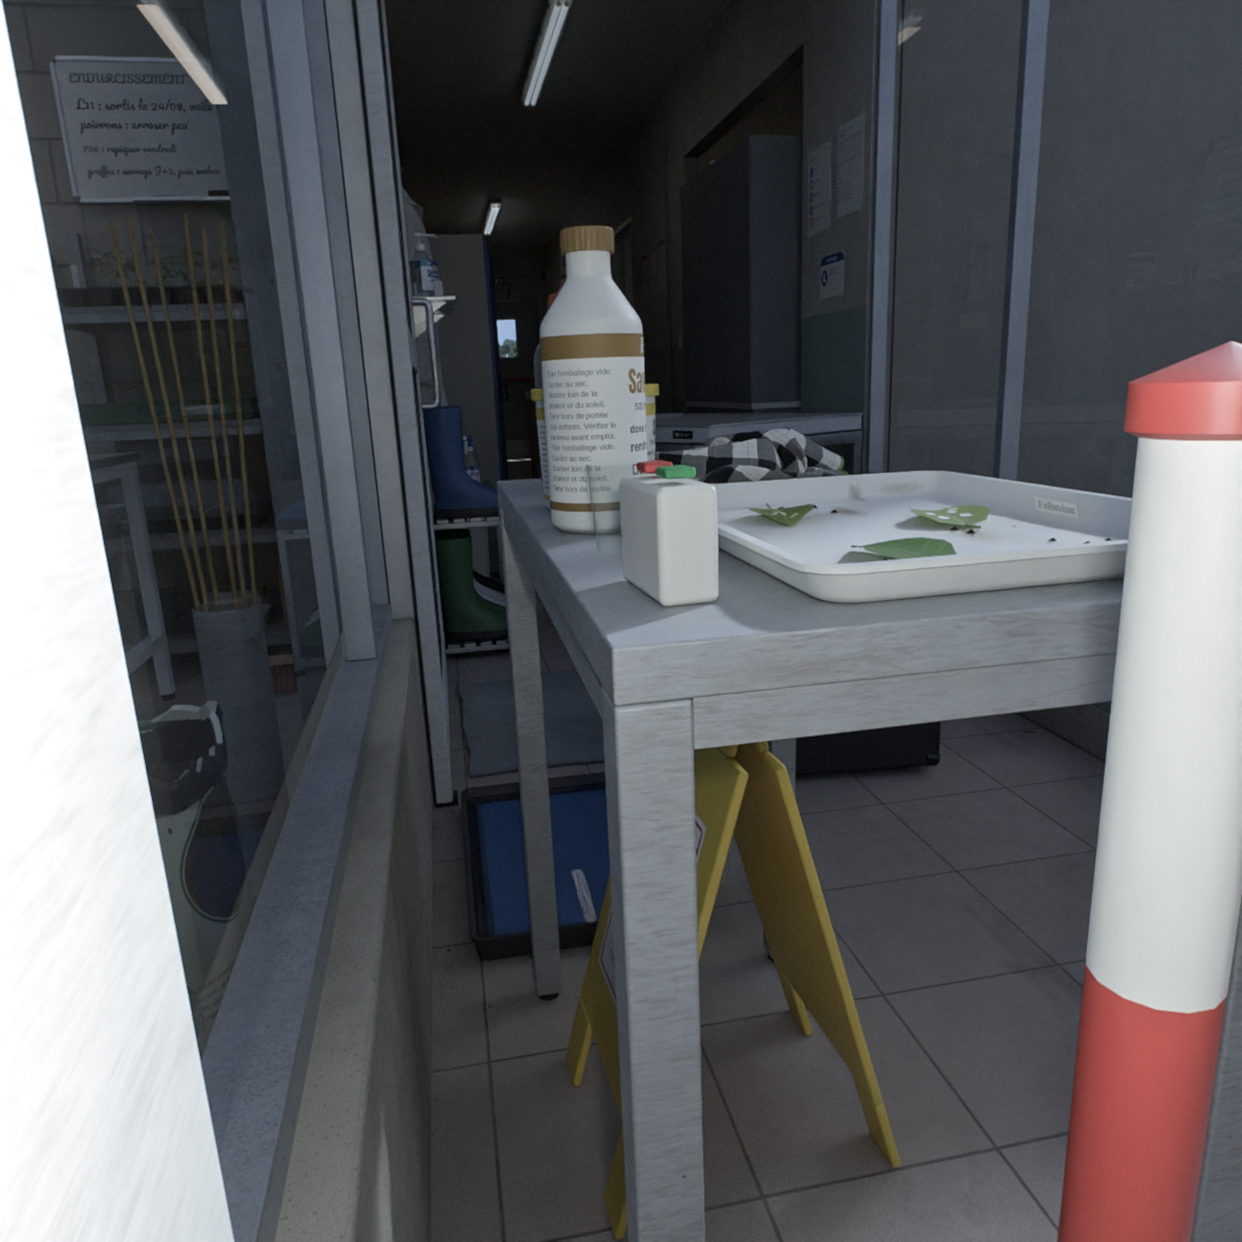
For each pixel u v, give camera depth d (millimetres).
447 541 3156
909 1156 1113
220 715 1434
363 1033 700
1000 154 3137
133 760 123
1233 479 238
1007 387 2472
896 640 463
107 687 116
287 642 3201
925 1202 1051
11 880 88
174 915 1245
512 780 2231
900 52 2994
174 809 1227
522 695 1292
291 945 755
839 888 1701
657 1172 515
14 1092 85
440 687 2027
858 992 1413
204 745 1504
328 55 1712
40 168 3116
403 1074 891
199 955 1278
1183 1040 279
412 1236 841
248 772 1700
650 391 883
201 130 3169
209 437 3422
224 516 1590
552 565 655
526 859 1358
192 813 1256
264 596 3454
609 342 724
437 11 4185
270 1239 519
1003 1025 1329
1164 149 3245
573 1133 1169
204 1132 138
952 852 1811
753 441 983
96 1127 101
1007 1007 1366
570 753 2365
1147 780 266
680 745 454
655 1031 492
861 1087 1098
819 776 2181
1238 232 3377
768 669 453
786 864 1033
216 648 1636
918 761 2153
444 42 4559
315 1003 716
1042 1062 1255
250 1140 558
